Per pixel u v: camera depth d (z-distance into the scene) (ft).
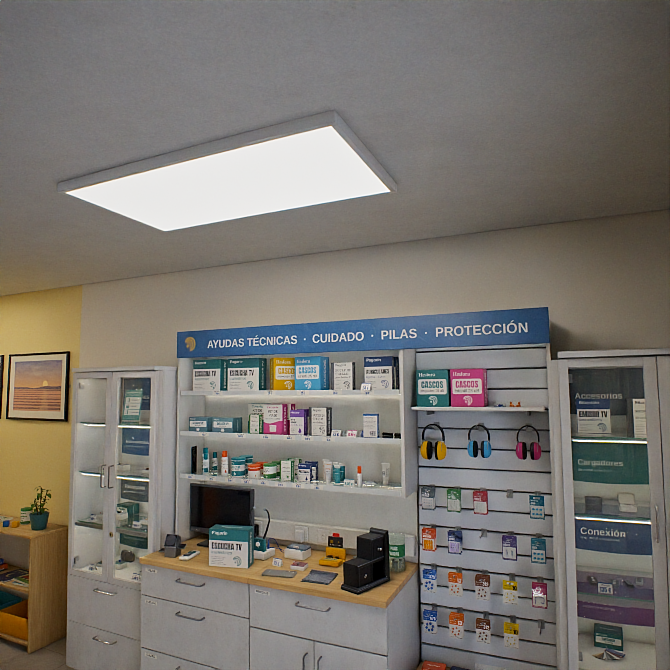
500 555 8.008
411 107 4.790
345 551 8.684
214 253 9.919
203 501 9.811
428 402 8.292
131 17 3.553
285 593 7.697
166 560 8.747
